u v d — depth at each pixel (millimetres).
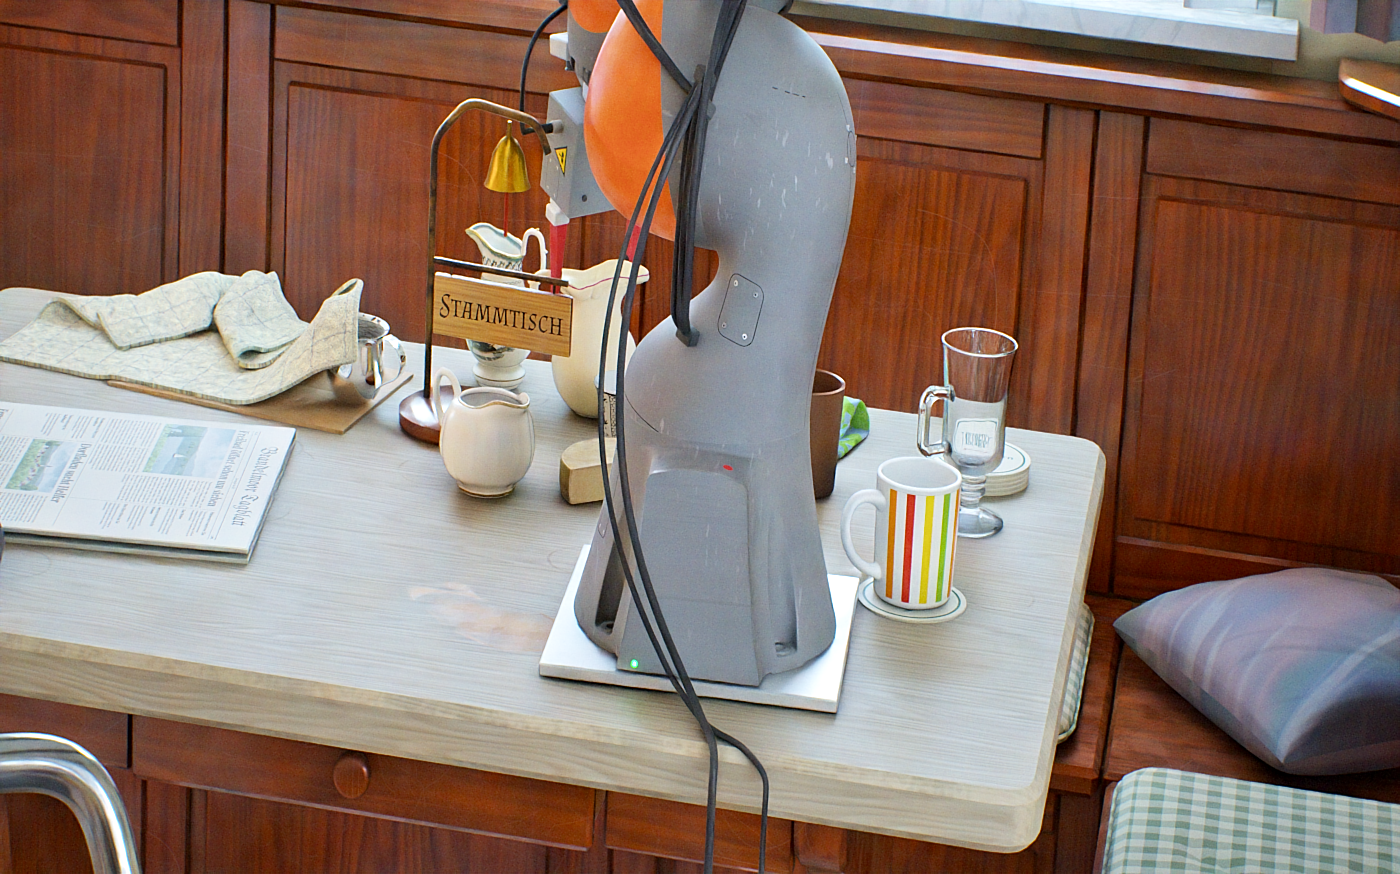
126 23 4445
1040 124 4267
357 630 3222
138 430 3586
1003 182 4293
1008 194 4295
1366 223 4229
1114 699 4193
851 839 3227
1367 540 4309
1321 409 4284
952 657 3267
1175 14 4235
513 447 3509
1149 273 4291
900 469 3386
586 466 3529
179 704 3137
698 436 3141
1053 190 4281
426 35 4379
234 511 3414
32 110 4495
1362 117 4173
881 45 4262
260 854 4190
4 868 3529
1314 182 4224
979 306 4332
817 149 3089
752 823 3209
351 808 3254
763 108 3076
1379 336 4252
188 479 3478
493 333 3667
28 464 3482
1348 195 4220
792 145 3080
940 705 3171
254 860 4193
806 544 3202
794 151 3081
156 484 3460
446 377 3834
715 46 3071
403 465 3594
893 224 4329
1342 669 3956
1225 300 4276
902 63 4257
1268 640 4002
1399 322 4245
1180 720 4066
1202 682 4034
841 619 3290
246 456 3544
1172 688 4145
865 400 4383
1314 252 4244
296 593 3286
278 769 3259
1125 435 4339
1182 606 4117
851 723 3123
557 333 3647
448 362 3877
